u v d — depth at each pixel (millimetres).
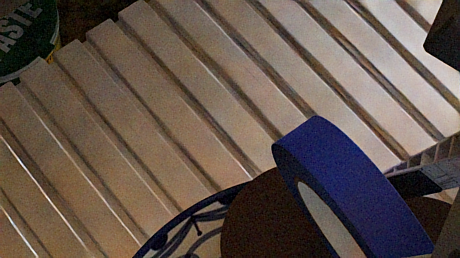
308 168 440
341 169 434
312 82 854
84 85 853
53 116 839
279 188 682
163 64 864
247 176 812
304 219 685
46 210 797
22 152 836
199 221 688
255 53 872
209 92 849
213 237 698
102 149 824
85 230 793
